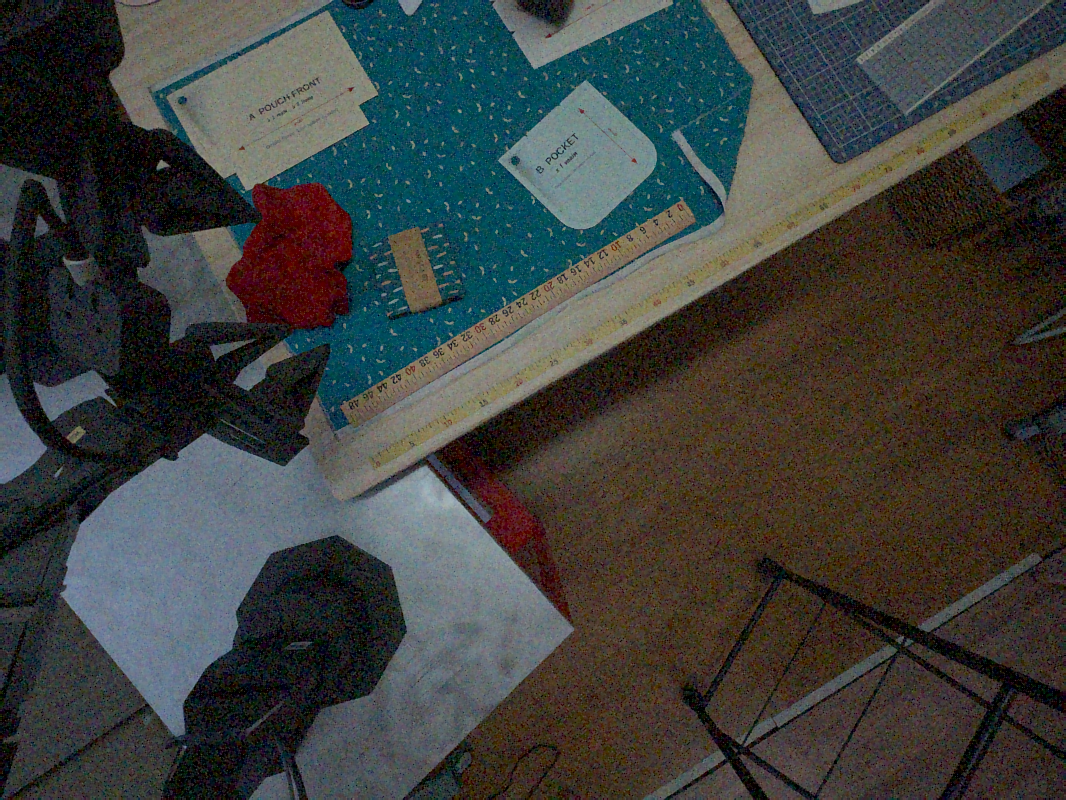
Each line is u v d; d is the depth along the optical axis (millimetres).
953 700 1328
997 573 1362
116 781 1052
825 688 1329
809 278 1450
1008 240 1460
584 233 515
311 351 348
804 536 1373
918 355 1425
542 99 531
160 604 532
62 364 550
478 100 531
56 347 545
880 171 522
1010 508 1380
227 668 391
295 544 538
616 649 1344
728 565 1366
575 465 1395
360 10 542
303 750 516
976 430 1403
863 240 1461
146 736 1162
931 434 1402
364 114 529
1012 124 1301
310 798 511
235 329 333
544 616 530
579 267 506
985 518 1378
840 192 519
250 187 519
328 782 513
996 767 1311
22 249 159
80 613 531
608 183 519
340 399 498
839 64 531
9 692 195
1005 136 1296
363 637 492
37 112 214
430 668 524
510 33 539
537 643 527
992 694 1330
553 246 514
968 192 1260
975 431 1403
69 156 240
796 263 1454
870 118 525
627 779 1310
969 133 526
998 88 531
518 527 1229
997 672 668
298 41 536
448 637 527
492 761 1315
